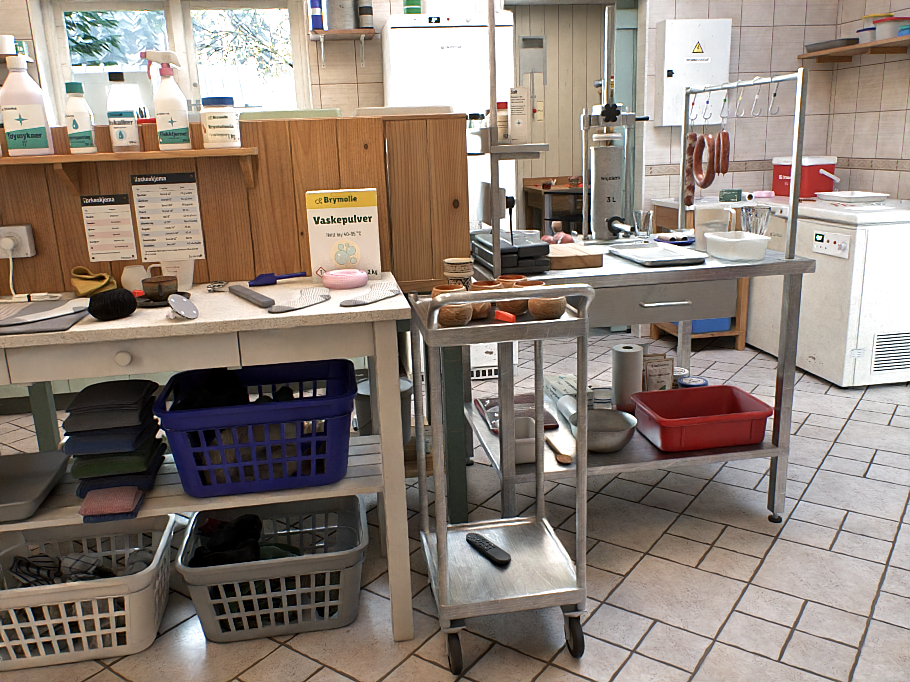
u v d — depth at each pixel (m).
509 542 2.166
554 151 6.604
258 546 2.106
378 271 2.159
